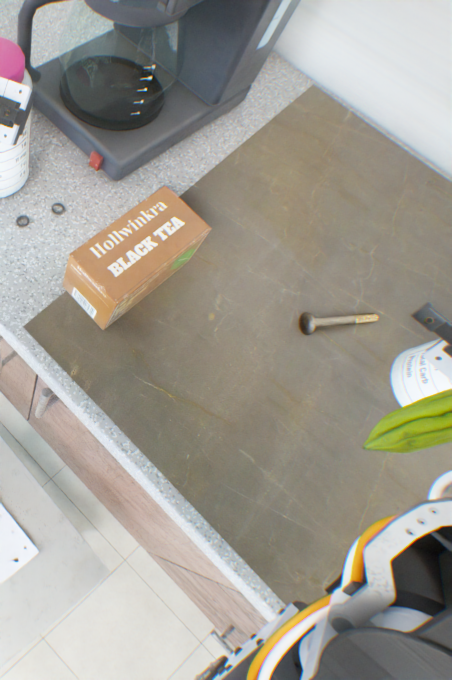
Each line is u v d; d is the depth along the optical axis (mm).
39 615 767
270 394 458
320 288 499
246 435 444
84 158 560
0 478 849
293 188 546
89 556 801
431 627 156
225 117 586
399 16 502
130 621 1164
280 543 409
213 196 540
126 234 439
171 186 546
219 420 450
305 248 517
